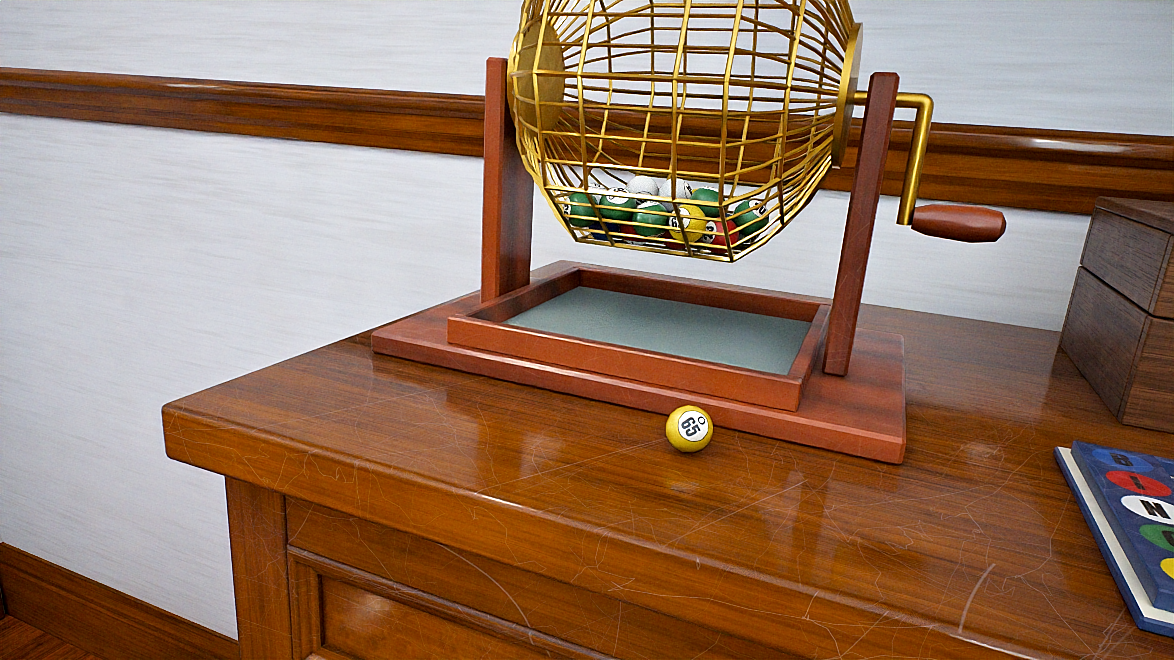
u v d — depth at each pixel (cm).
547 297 52.9
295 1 85.4
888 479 32.4
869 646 24.0
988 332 58.7
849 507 29.8
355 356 43.5
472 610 33.1
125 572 126.8
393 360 43.3
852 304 39.9
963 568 26.1
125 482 120.6
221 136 94.7
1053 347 55.6
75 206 109.0
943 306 66.3
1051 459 35.6
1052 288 62.7
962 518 29.5
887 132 37.3
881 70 63.7
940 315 63.3
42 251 114.5
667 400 37.3
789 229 69.9
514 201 48.5
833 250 68.8
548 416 36.7
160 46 95.0
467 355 41.5
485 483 29.8
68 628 135.1
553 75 35.8
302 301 96.1
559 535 27.8
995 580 25.5
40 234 113.7
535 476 30.6
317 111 86.1
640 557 26.6
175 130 97.5
